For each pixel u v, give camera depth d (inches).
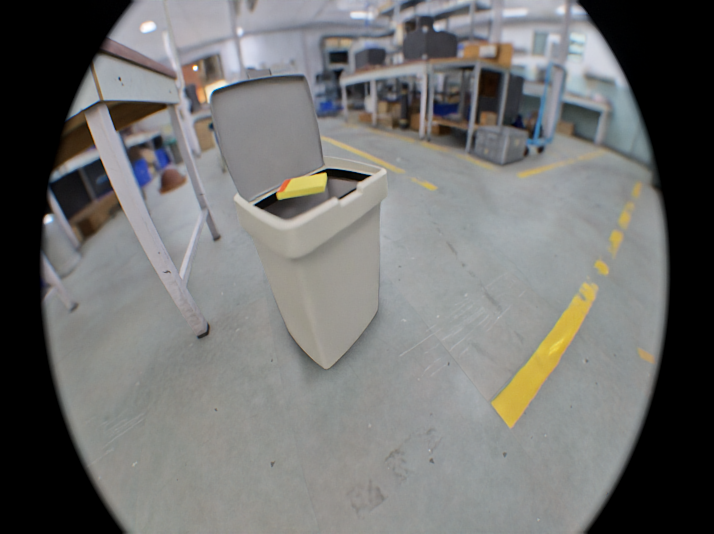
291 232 12.05
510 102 81.48
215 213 55.46
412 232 38.64
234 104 14.47
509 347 20.91
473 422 16.47
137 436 15.93
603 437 12.27
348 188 21.61
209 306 29.41
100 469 12.69
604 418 13.29
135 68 15.23
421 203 46.93
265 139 17.10
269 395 19.93
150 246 17.69
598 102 103.76
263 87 15.79
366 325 24.77
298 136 19.40
